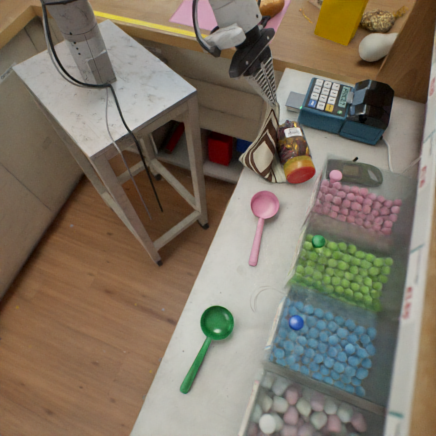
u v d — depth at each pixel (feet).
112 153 2.653
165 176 5.264
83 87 2.561
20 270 5.299
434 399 0.781
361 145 2.644
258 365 1.921
